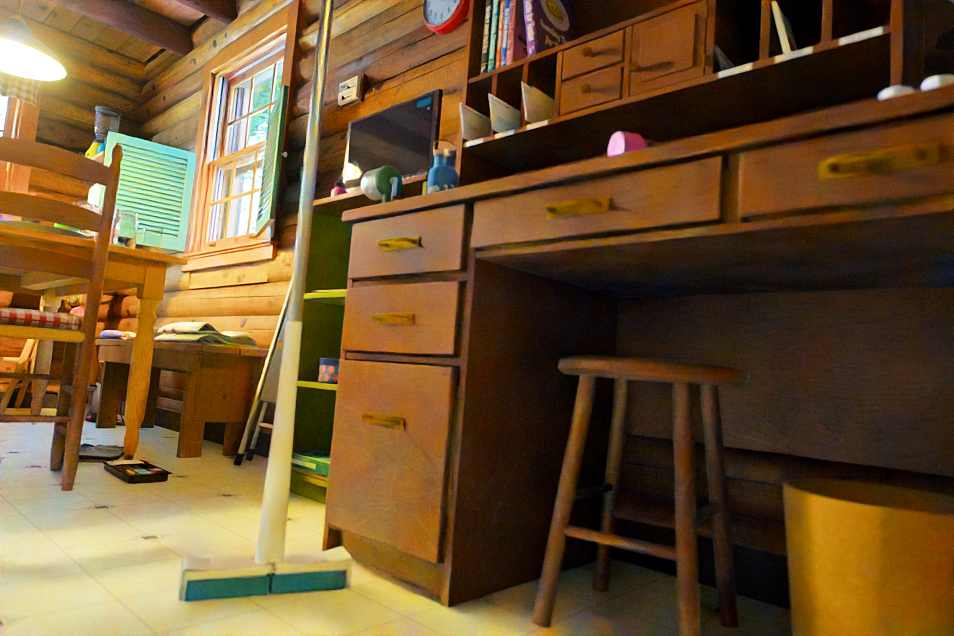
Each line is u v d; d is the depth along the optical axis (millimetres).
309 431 2036
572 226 981
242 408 2600
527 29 1567
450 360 1155
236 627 941
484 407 1158
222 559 1099
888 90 844
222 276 3109
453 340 1131
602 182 953
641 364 959
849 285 1135
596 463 1443
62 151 1685
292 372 1133
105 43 4089
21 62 2589
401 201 1270
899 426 1105
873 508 729
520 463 1235
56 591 1026
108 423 3138
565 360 1075
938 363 1078
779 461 1265
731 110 1324
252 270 2901
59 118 3950
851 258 923
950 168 657
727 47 1265
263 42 3086
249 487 1968
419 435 1161
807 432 1204
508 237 1070
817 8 1243
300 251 1154
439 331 1158
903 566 711
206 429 2985
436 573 1147
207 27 3633
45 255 1678
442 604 1093
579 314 1395
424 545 1118
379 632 962
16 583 1047
